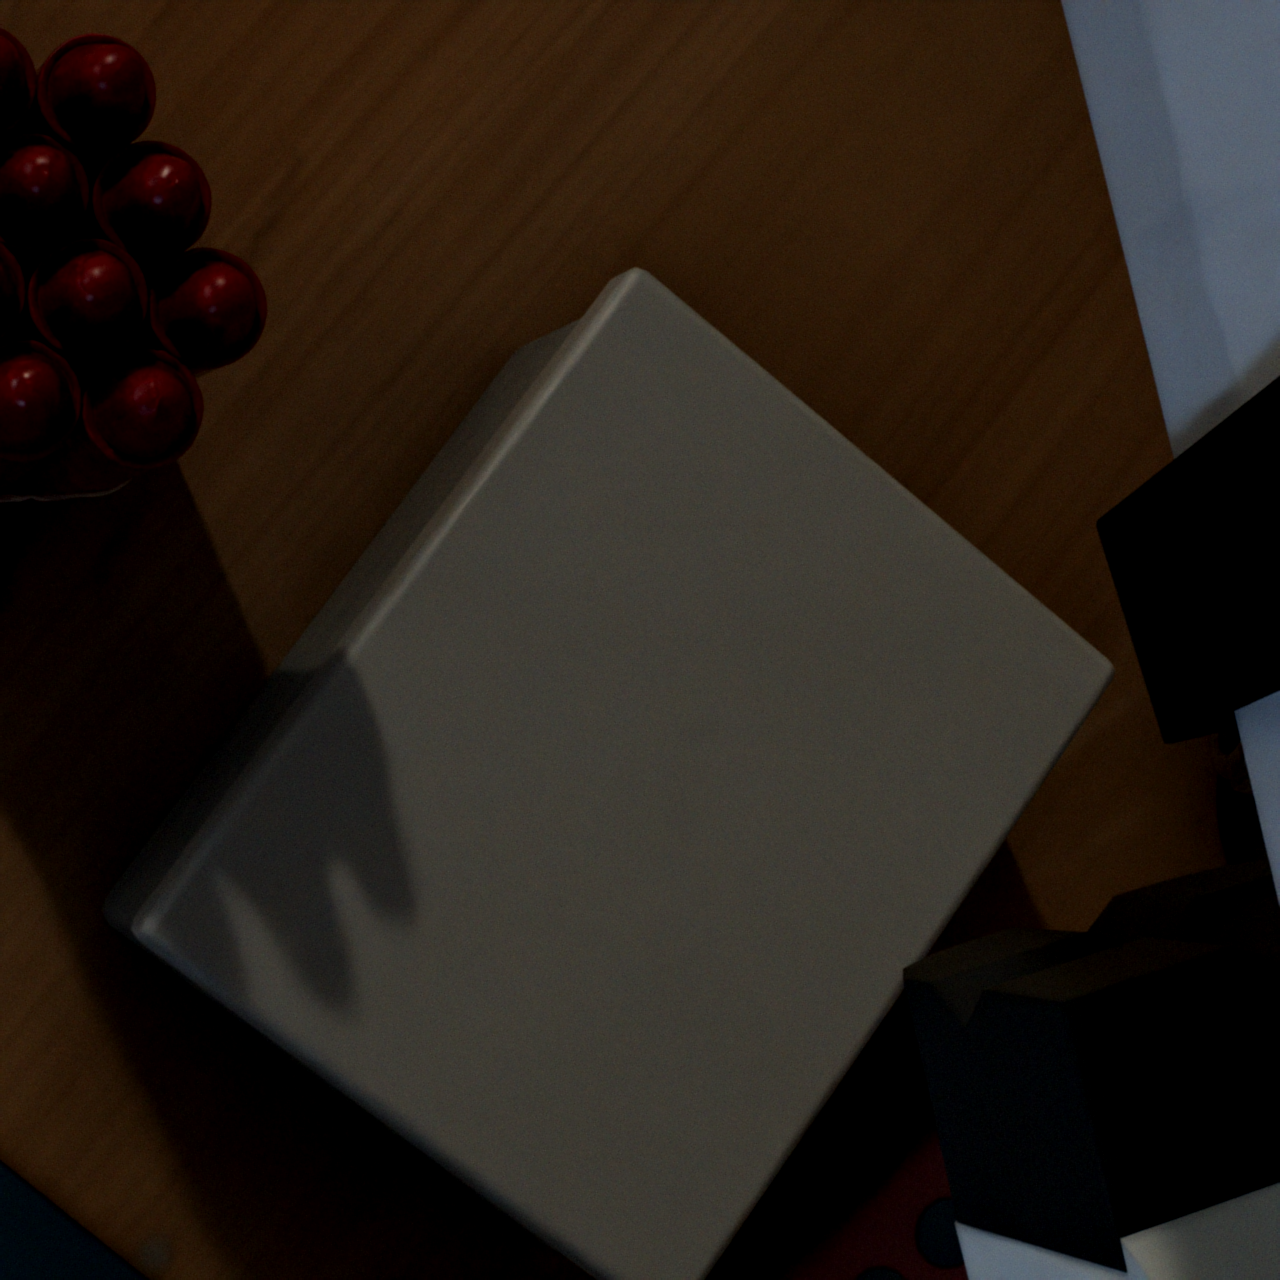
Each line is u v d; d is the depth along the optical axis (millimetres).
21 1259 419
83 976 425
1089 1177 106
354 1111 436
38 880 424
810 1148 458
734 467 401
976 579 411
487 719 389
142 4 434
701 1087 396
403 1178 438
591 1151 391
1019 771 412
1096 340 479
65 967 425
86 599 428
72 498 402
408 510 429
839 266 466
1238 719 72
